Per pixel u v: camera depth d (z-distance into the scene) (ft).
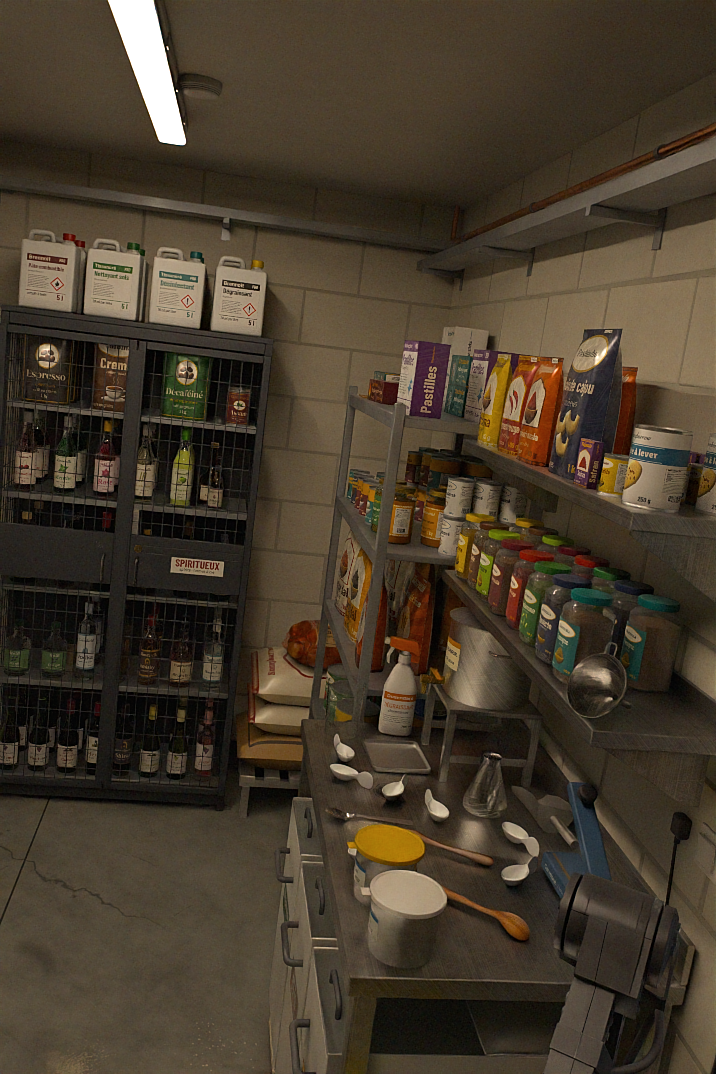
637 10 5.320
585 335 6.136
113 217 12.213
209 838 11.861
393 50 6.545
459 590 7.776
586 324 7.918
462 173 10.375
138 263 11.107
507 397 7.297
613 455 5.335
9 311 10.972
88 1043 8.243
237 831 12.117
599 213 6.577
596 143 8.109
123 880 10.729
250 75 7.610
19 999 8.665
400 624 9.489
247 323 11.424
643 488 4.828
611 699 5.242
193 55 7.263
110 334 11.140
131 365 11.147
